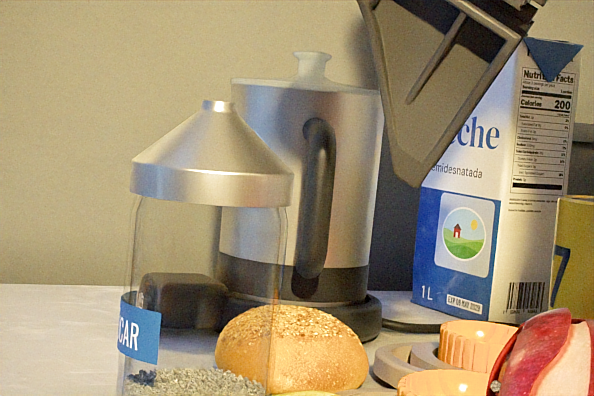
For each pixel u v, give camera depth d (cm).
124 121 80.8
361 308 65.7
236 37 83.5
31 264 79.3
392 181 90.2
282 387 51.7
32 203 78.8
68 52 78.7
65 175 79.5
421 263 81.8
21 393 49.4
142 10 80.4
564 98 76.5
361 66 87.9
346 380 52.6
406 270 91.7
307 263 60.3
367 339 66.3
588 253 62.2
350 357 53.1
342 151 64.3
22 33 77.2
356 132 64.6
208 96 83.2
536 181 75.9
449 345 56.8
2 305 68.2
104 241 81.2
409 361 60.0
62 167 79.4
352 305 66.4
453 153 79.1
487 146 76.0
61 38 78.3
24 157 78.2
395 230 90.8
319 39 86.2
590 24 96.3
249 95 64.9
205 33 82.5
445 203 79.7
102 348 59.5
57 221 79.7
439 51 46.8
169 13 81.3
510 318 76.4
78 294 74.1
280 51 85.1
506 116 74.7
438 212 80.3
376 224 90.1
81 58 79.1
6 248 78.4
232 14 83.2
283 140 63.9
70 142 79.4
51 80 78.4
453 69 47.7
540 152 75.8
